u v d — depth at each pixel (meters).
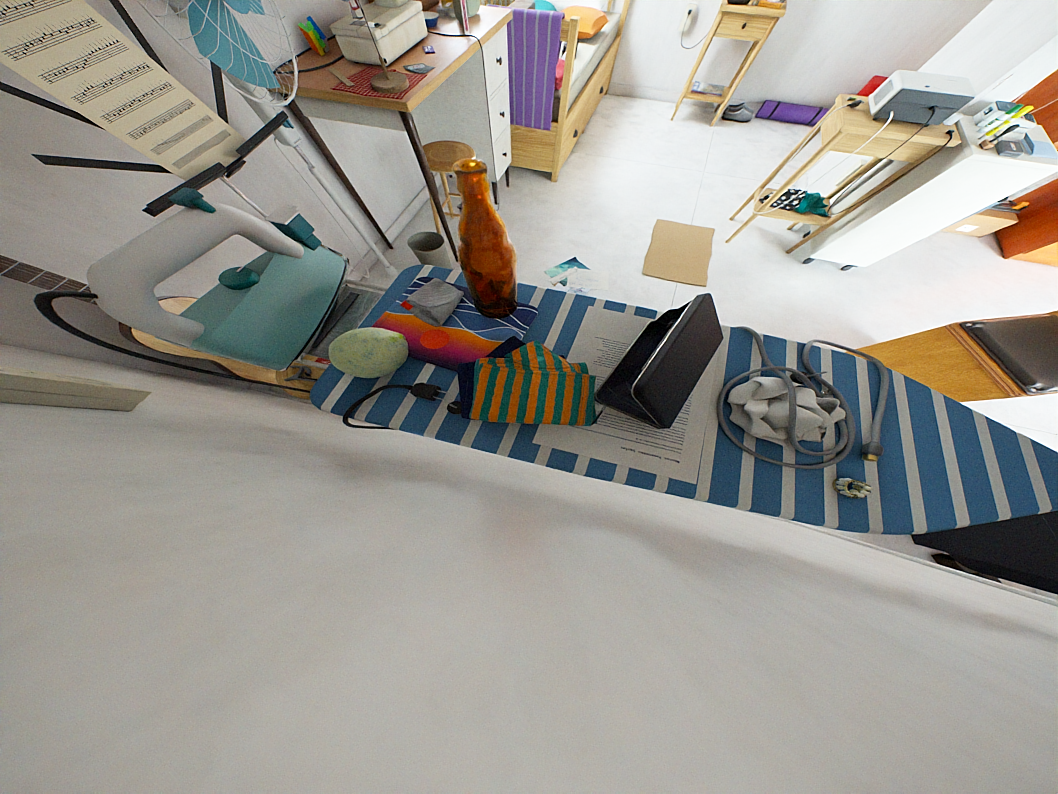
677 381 0.247
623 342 0.326
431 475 0.315
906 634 0.180
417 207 1.653
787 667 0.112
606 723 0.070
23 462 0.128
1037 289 1.491
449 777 0.052
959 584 0.465
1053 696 0.143
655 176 1.833
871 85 1.792
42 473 0.122
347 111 0.856
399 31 0.831
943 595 0.338
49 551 0.081
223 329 0.249
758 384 0.287
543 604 0.115
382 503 0.187
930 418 0.295
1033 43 0.889
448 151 1.181
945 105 0.926
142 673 0.056
